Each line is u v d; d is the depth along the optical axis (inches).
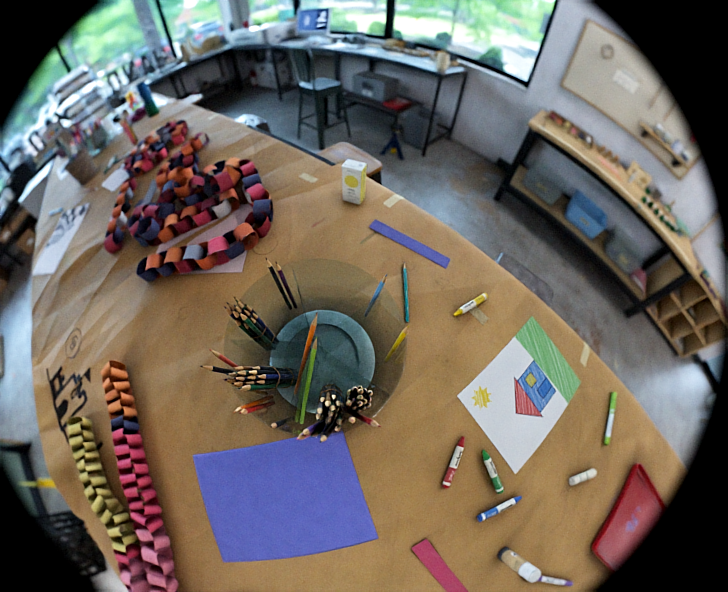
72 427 12.66
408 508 13.49
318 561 11.68
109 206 28.42
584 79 37.82
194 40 283.09
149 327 19.51
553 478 13.16
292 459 15.21
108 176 33.11
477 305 20.22
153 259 20.40
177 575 9.79
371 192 26.25
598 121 43.82
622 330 53.55
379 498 13.93
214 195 24.15
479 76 63.98
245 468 14.76
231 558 11.30
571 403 15.81
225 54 108.20
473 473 14.30
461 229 69.72
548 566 9.34
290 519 13.17
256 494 13.92
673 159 28.42
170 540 11.32
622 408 14.71
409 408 16.76
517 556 9.43
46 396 15.16
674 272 40.79
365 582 10.80
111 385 15.14
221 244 20.98
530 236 69.43
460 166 84.54
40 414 13.47
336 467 14.99
